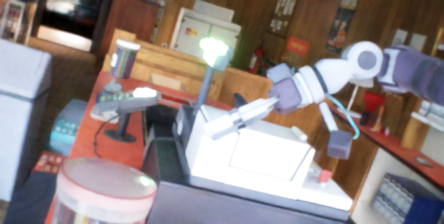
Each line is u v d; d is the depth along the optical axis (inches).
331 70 23.21
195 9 319.97
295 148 39.51
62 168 23.86
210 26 319.23
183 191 38.60
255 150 39.02
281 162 39.63
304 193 40.85
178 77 115.11
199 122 40.84
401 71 22.69
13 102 103.92
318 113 160.42
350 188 130.34
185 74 146.10
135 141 58.83
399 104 141.20
